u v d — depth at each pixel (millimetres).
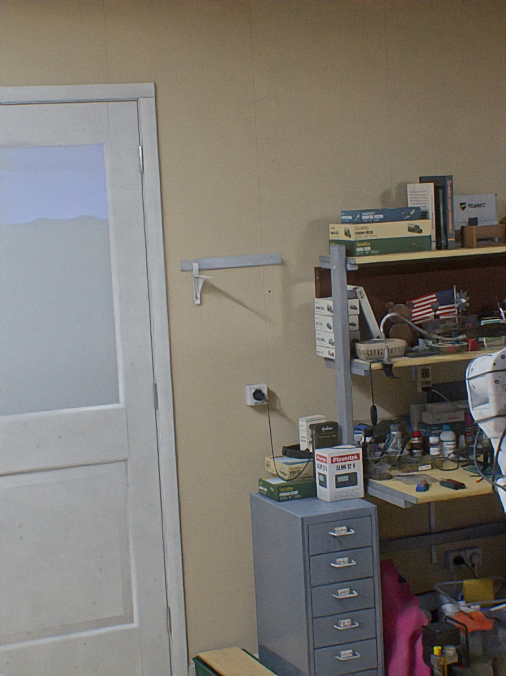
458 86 5515
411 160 5464
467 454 4965
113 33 4991
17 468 4984
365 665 4928
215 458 5257
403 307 5246
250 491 5319
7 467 4971
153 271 5100
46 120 4929
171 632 5241
